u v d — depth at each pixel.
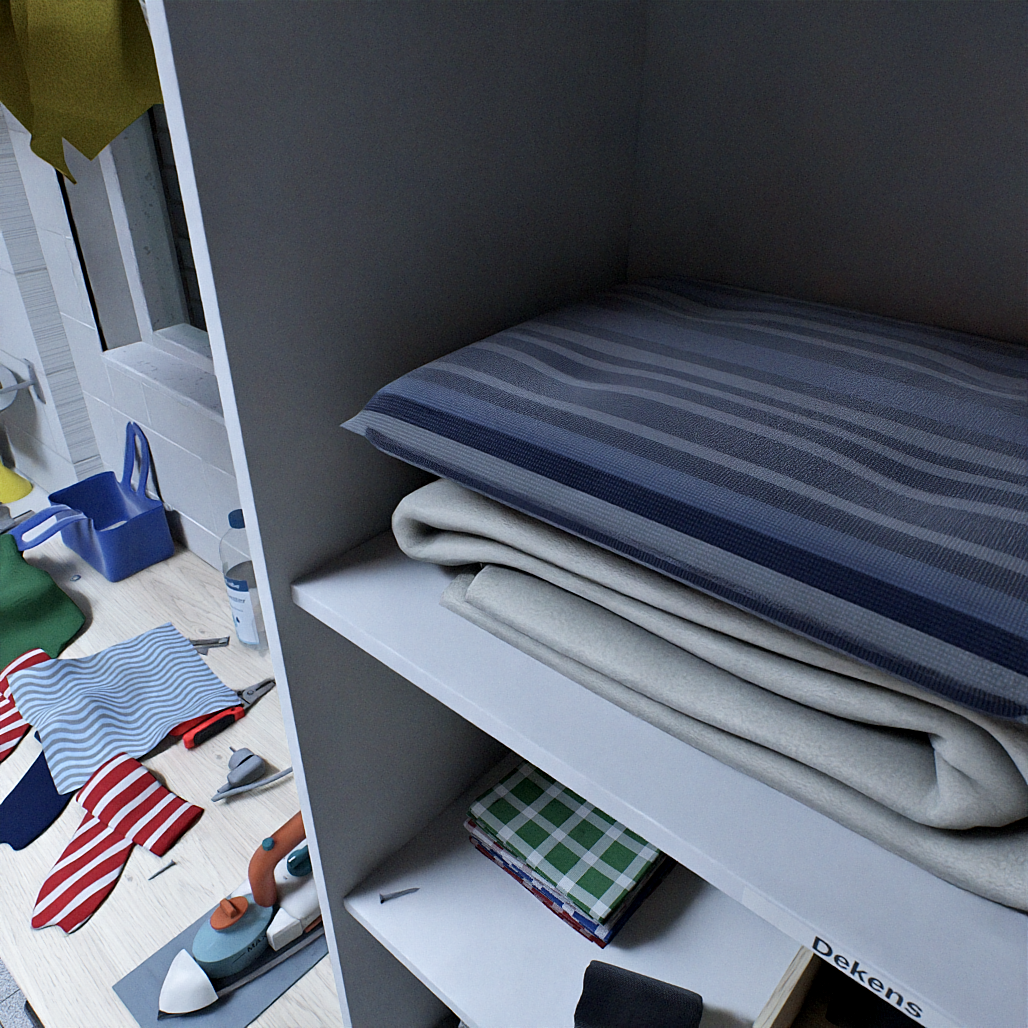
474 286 0.578
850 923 0.346
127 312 1.586
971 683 0.286
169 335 1.567
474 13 0.494
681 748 0.426
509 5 0.512
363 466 0.559
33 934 0.989
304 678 0.590
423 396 0.439
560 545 0.434
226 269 0.433
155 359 1.545
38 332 1.620
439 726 0.747
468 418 0.420
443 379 0.450
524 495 0.387
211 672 1.371
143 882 1.048
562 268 0.645
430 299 0.551
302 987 0.938
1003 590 0.300
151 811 1.125
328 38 0.430
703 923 0.707
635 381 0.447
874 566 0.314
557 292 0.651
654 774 0.412
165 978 0.942
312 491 0.533
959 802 0.348
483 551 0.489
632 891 0.673
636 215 0.686
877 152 0.548
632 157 0.662
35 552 1.665
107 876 1.046
